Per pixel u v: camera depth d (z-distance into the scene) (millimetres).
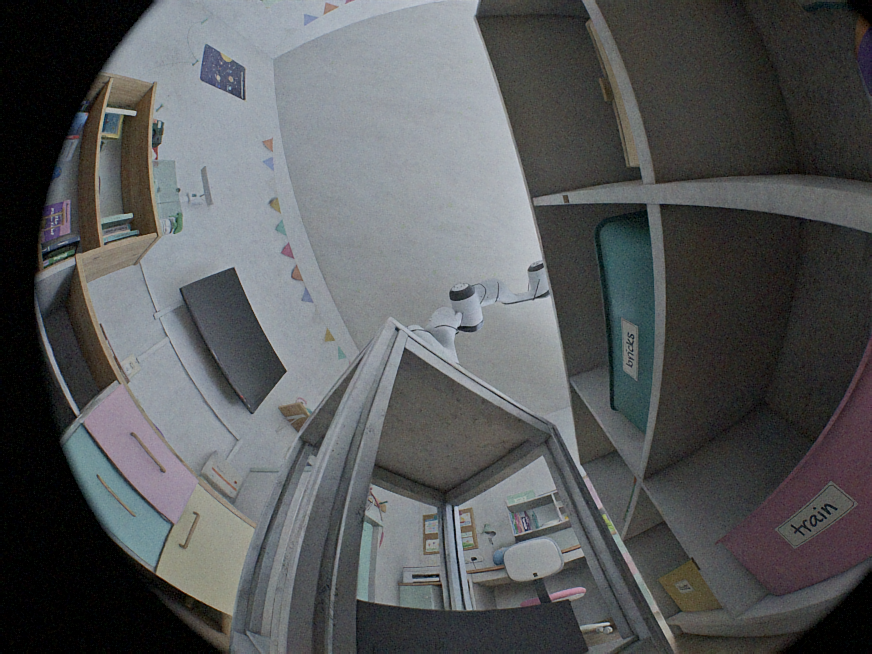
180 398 547
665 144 183
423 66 1765
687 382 289
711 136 186
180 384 573
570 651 99
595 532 286
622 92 175
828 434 78
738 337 287
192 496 248
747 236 233
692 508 278
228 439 729
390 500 1865
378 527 975
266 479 714
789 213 87
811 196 70
